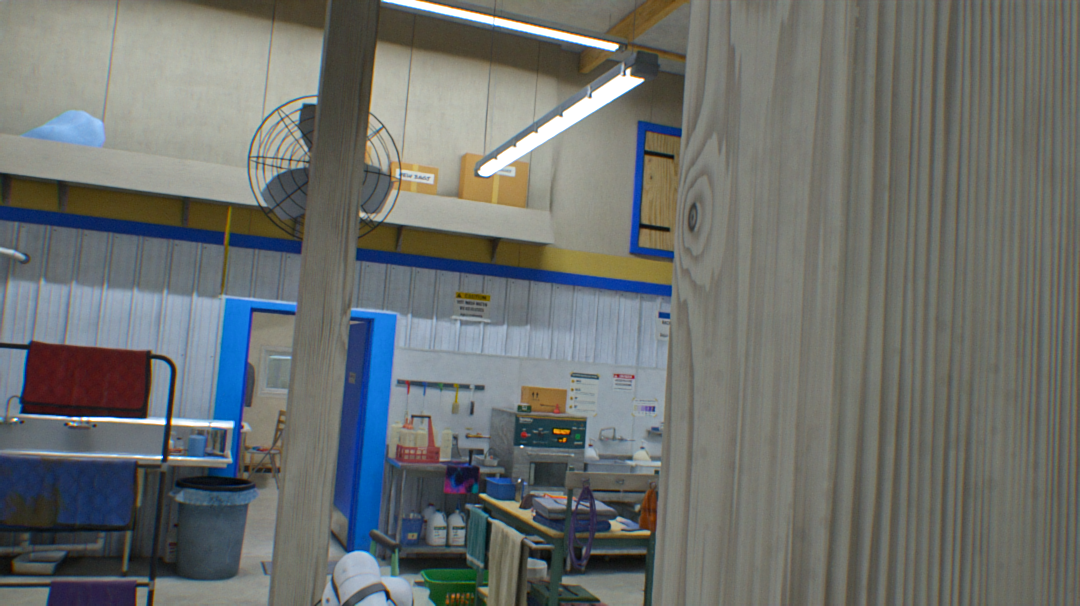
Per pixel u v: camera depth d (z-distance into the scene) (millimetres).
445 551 7375
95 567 6685
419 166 7811
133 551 7121
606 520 4902
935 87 369
